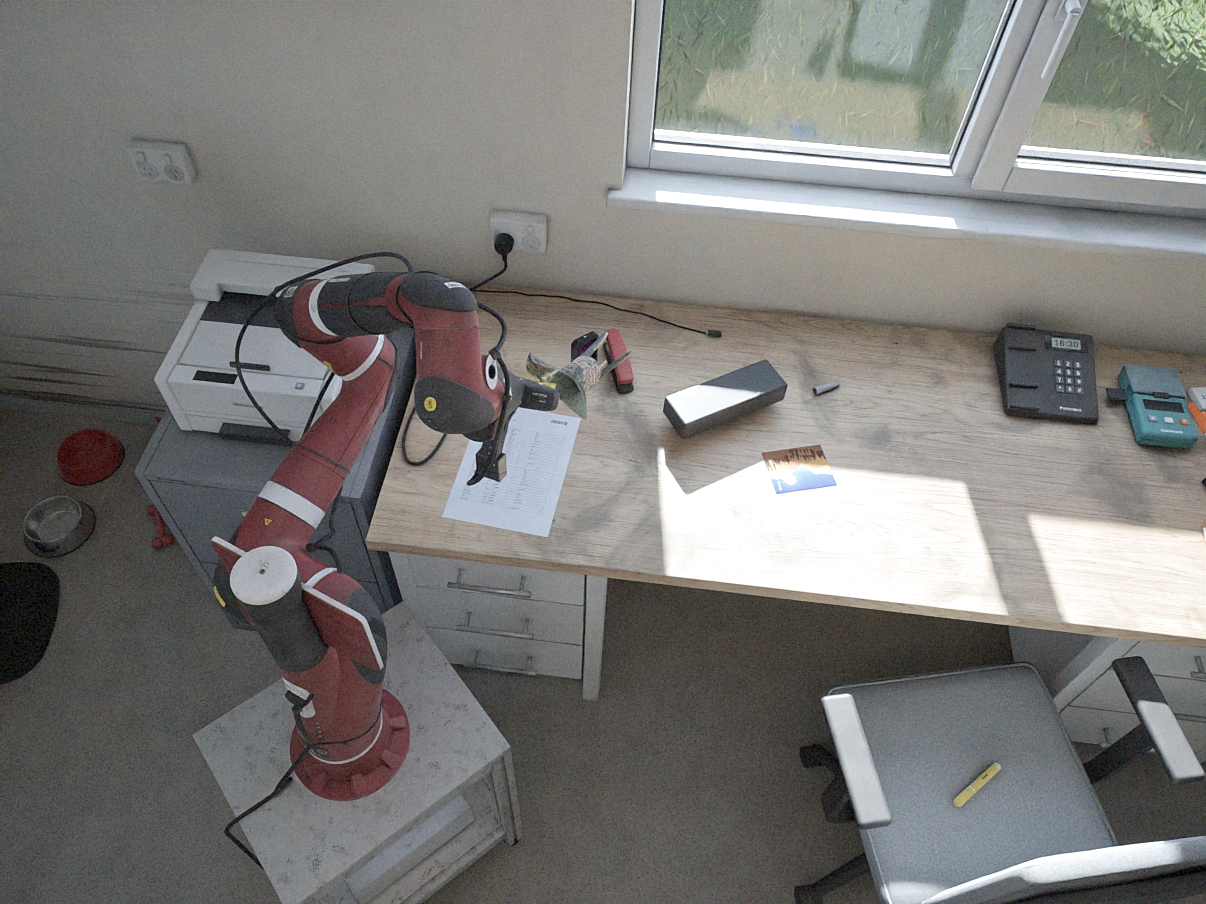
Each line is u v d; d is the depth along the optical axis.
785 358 2.068
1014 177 1.880
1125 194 1.879
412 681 1.732
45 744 2.264
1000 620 1.710
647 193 1.951
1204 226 1.916
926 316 2.132
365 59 1.793
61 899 2.059
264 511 1.488
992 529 1.806
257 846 1.554
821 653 2.441
